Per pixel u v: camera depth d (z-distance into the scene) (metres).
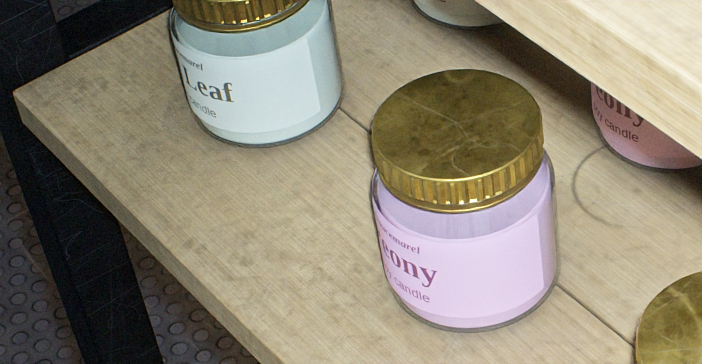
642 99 0.432
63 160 0.912
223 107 0.862
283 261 0.827
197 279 0.824
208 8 0.825
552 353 0.780
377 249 0.831
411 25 0.953
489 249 0.750
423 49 0.938
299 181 0.867
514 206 0.761
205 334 1.969
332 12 0.964
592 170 0.864
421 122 0.751
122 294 1.065
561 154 0.874
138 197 0.863
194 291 0.838
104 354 1.081
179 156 0.884
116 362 1.092
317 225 0.844
